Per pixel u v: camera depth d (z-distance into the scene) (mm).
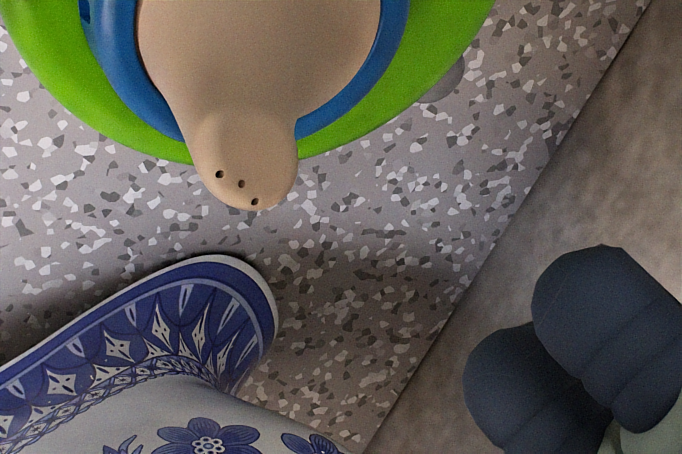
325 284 321
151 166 288
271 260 312
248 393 334
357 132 203
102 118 189
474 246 327
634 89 302
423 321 337
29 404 265
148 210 294
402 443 347
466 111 304
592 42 303
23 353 276
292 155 163
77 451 242
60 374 272
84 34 181
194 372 281
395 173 308
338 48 176
